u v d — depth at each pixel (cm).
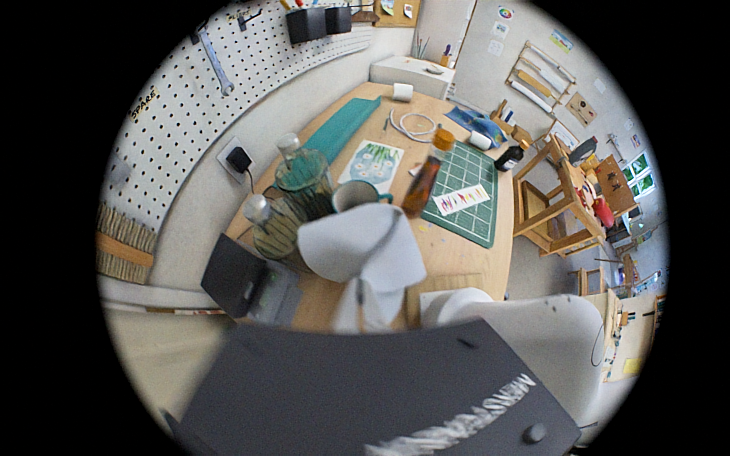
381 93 54.9
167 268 16.7
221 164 24.7
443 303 25.0
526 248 138.2
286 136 17.2
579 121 95.9
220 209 29.6
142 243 8.5
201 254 26.9
